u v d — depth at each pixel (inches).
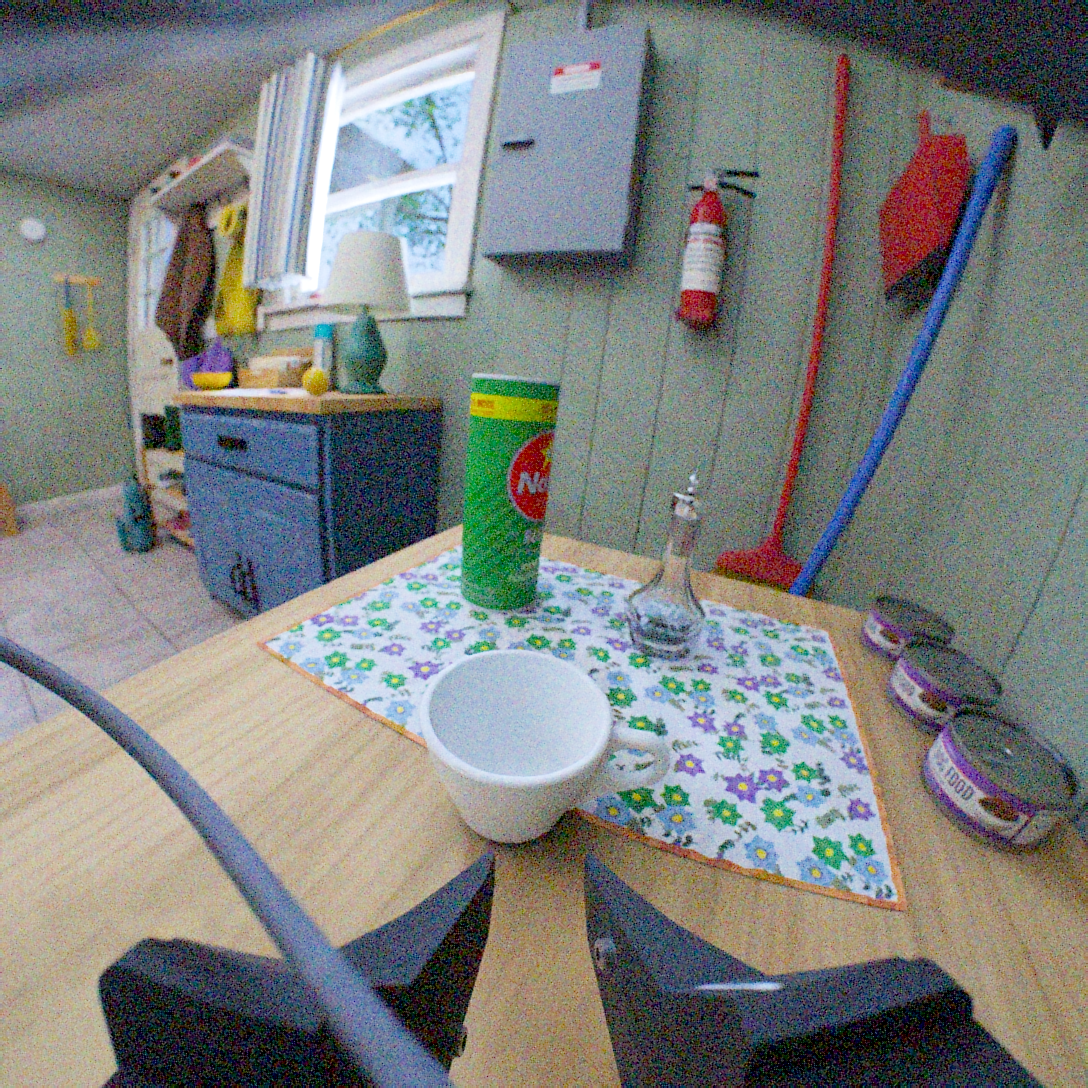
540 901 5.36
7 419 61.52
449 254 41.81
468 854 5.98
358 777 7.03
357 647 10.77
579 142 29.57
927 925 4.50
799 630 14.41
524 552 13.00
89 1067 2.05
